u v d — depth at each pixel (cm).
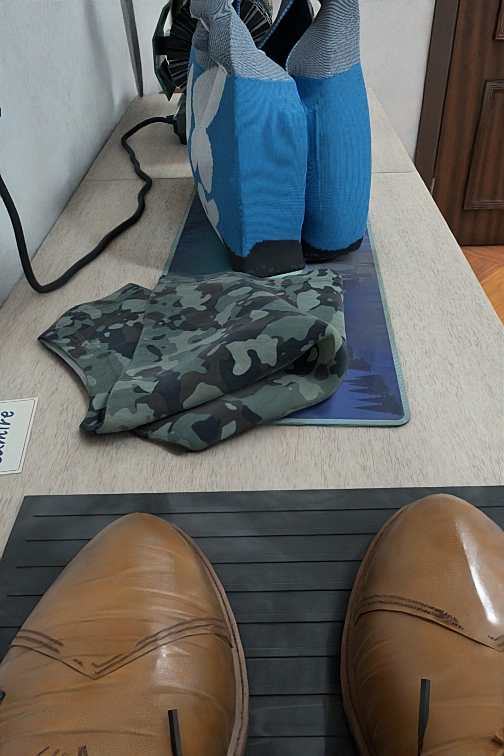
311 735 24.1
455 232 246.5
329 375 39.5
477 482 34.7
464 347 44.9
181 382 38.1
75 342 45.2
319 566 30.2
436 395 40.7
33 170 59.7
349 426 38.6
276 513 32.9
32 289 53.8
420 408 39.8
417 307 49.3
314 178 50.9
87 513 33.2
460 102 216.9
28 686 21.4
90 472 36.3
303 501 33.5
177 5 147.3
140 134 88.3
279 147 47.8
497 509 32.6
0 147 52.4
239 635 27.5
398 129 222.8
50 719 19.8
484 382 41.6
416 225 61.4
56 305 51.5
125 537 26.4
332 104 48.2
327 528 31.9
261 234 51.5
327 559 30.4
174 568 25.8
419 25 202.7
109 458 37.1
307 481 35.2
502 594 23.5
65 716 19.8
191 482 35.4
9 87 54.4
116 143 85.4
